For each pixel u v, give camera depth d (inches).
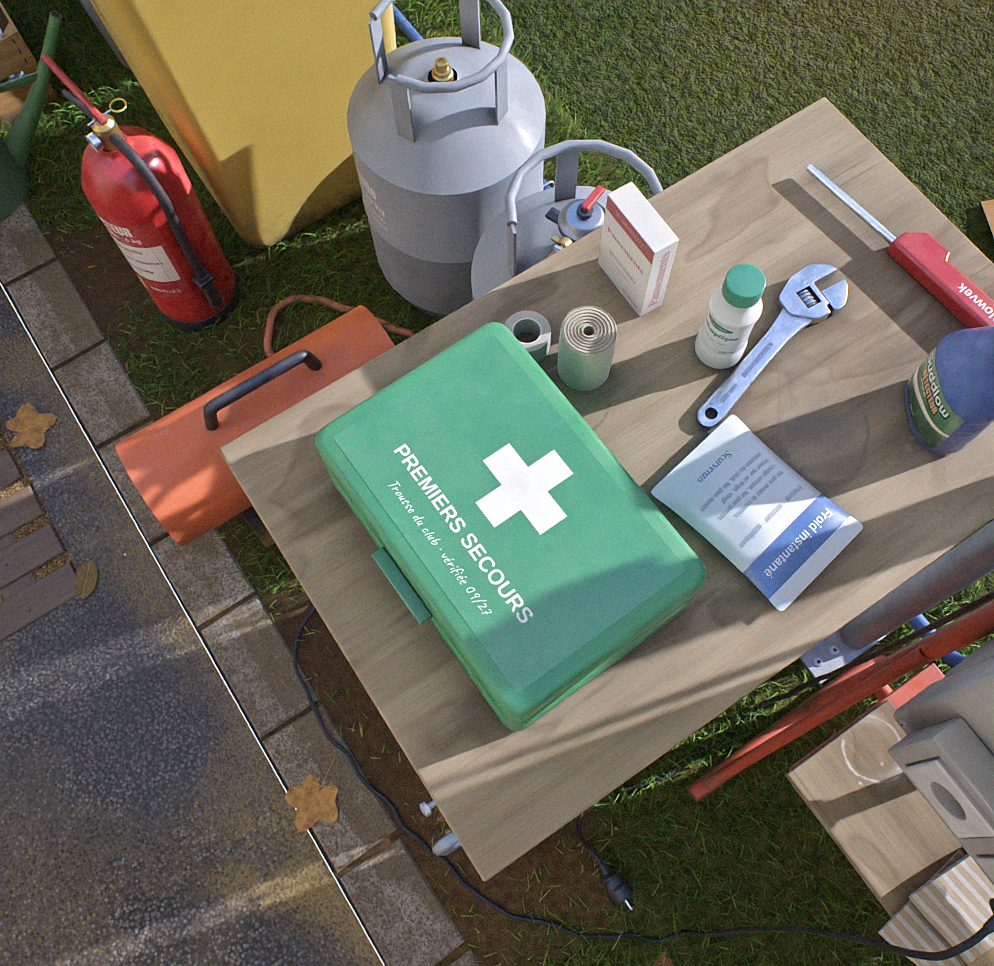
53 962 57.28
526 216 53.85
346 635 32.07
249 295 72.32
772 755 60.89
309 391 58.16
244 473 34.18
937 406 32.17
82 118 79.62
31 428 69.58
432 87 51.27
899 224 37.49
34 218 76.15
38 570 66.19
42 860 59.31
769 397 34.94
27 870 59.12
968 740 32.29
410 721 31.04
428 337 36.02
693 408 34.82
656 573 28.59
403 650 31.86
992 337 29.31
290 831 59.70
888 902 39.33
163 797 60.52
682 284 36.67
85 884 58.79
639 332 35.96
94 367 71.43
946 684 34.62
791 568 31.97
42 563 66.16
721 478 32.95
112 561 66.06
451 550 28.93
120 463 68.70
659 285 34.75
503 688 27.47
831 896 57.94
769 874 58.42
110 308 73.17
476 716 31.07
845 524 32.62
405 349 35.85
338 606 32.42
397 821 59.61
